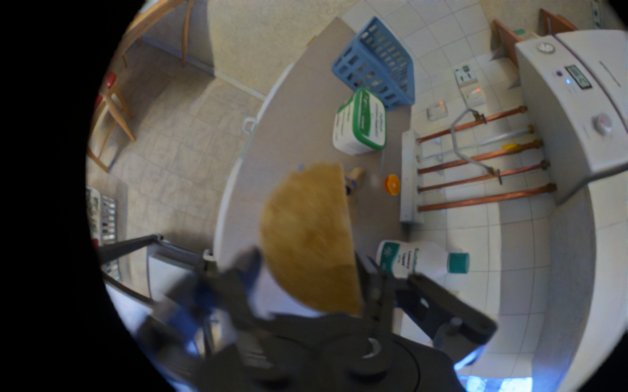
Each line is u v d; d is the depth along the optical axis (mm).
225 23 433
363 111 405
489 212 478
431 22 566
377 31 648
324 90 452
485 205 495
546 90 224
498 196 426
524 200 408
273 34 609
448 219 569
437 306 61
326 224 118
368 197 514
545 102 255
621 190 66
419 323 68
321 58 459
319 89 438
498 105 552
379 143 430
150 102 337
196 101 656
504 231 424
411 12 532
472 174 561
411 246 437
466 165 587
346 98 520
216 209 745
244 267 65
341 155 463
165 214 455
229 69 756
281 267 86
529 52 238
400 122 777
